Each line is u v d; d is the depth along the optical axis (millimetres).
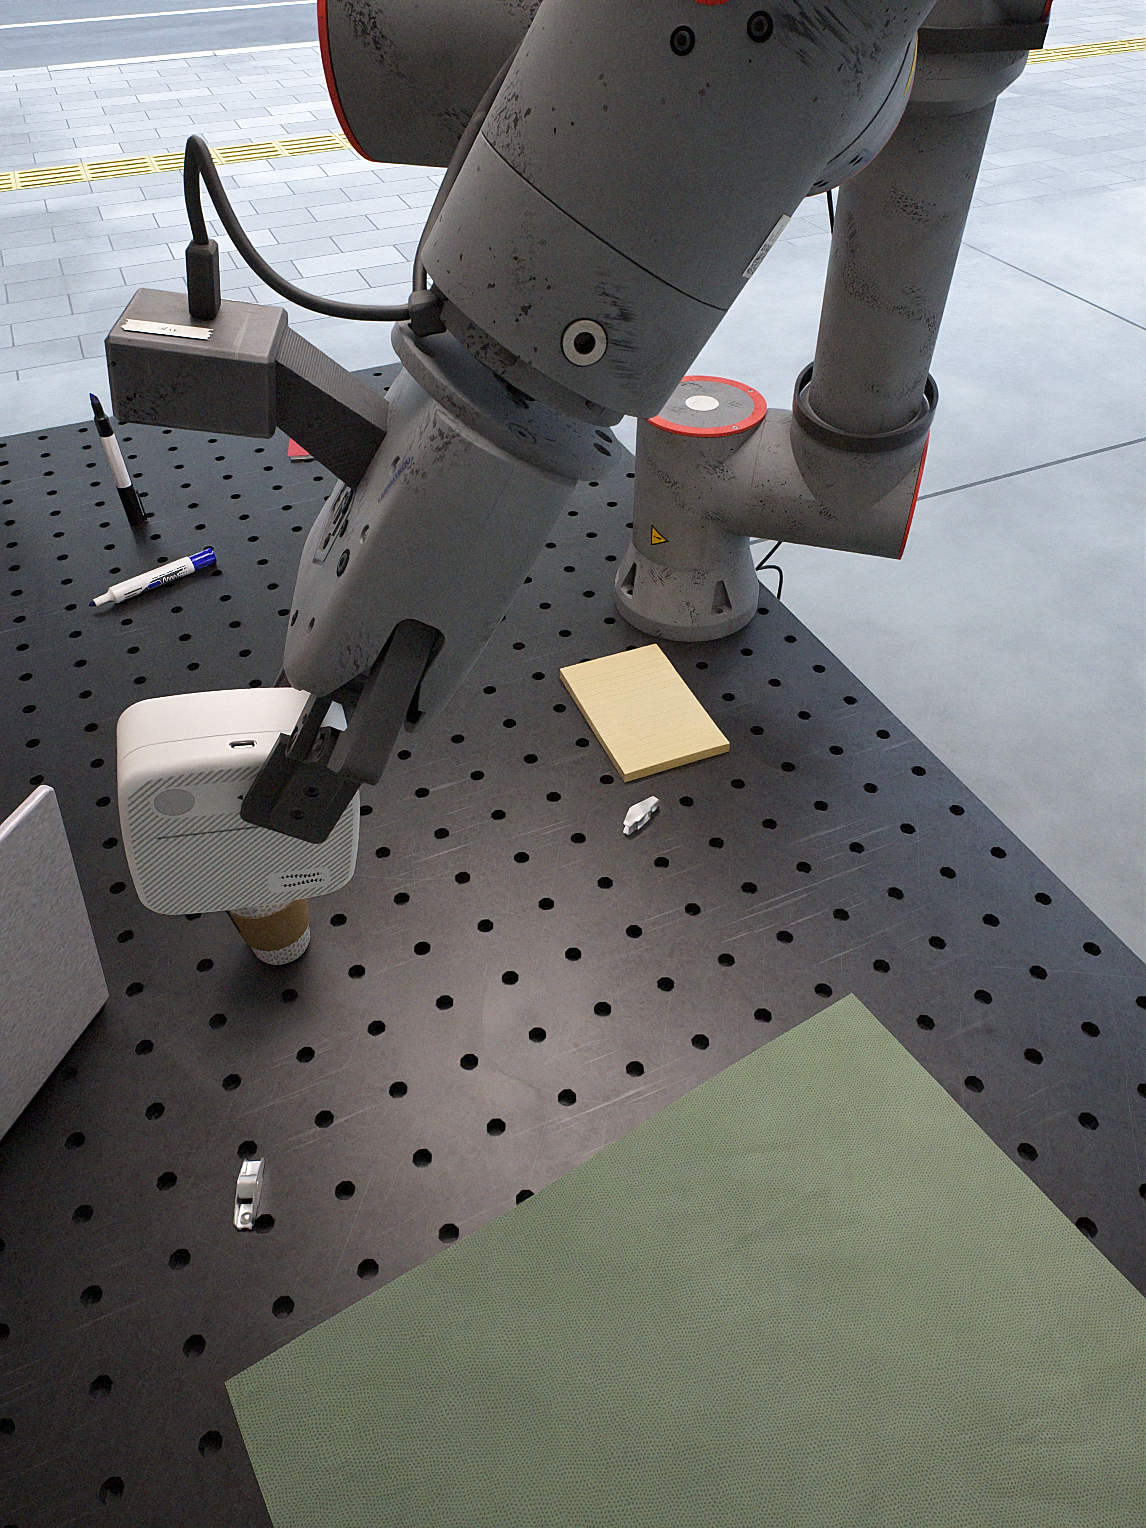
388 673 300
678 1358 568
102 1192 637
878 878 808
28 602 1081
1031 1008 724
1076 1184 636
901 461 852
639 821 844
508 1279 598
